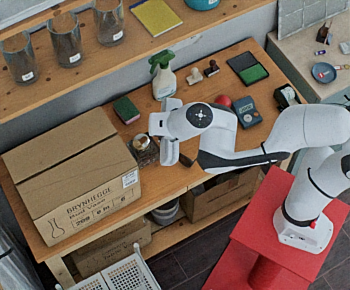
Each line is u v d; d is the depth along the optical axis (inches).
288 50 90.26
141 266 77.07
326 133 52.57
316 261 75.45
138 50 61.70
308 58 89.55
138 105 82.56
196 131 56.96
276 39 91.36
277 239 77.01
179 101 64.70
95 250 89.52
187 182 76.60
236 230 77.61
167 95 82.44
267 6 85.63
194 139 79.89
